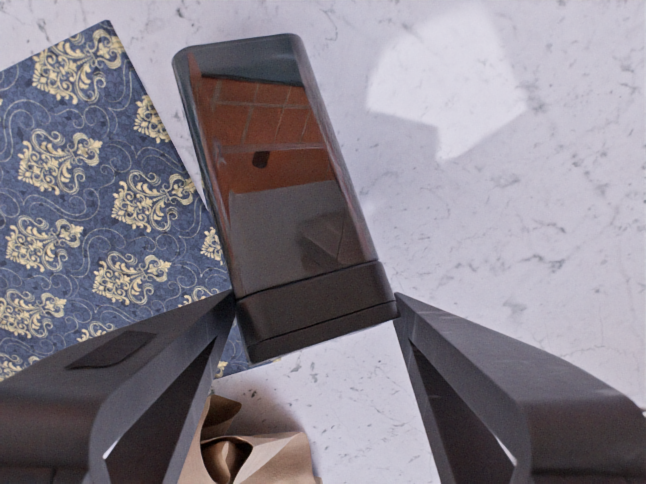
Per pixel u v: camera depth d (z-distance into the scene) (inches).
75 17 7.31
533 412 2.73
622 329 8.82
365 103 7.51
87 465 2.63
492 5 6.82
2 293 9.35
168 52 7.41
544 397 2.85
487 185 7.90
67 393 2.79
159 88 7.65
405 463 10.63
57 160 8.12
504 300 8.76
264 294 4.62
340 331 4.65
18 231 8.75
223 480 8.03
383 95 7.44
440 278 8.67
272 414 10.34
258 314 4.57
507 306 8.81
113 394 2.85
